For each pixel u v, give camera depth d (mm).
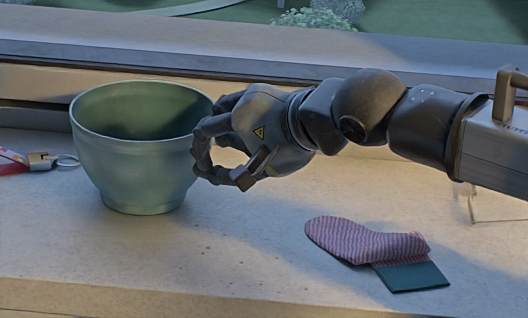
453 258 1639
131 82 1747
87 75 1829
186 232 1660
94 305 1566
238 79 1823
